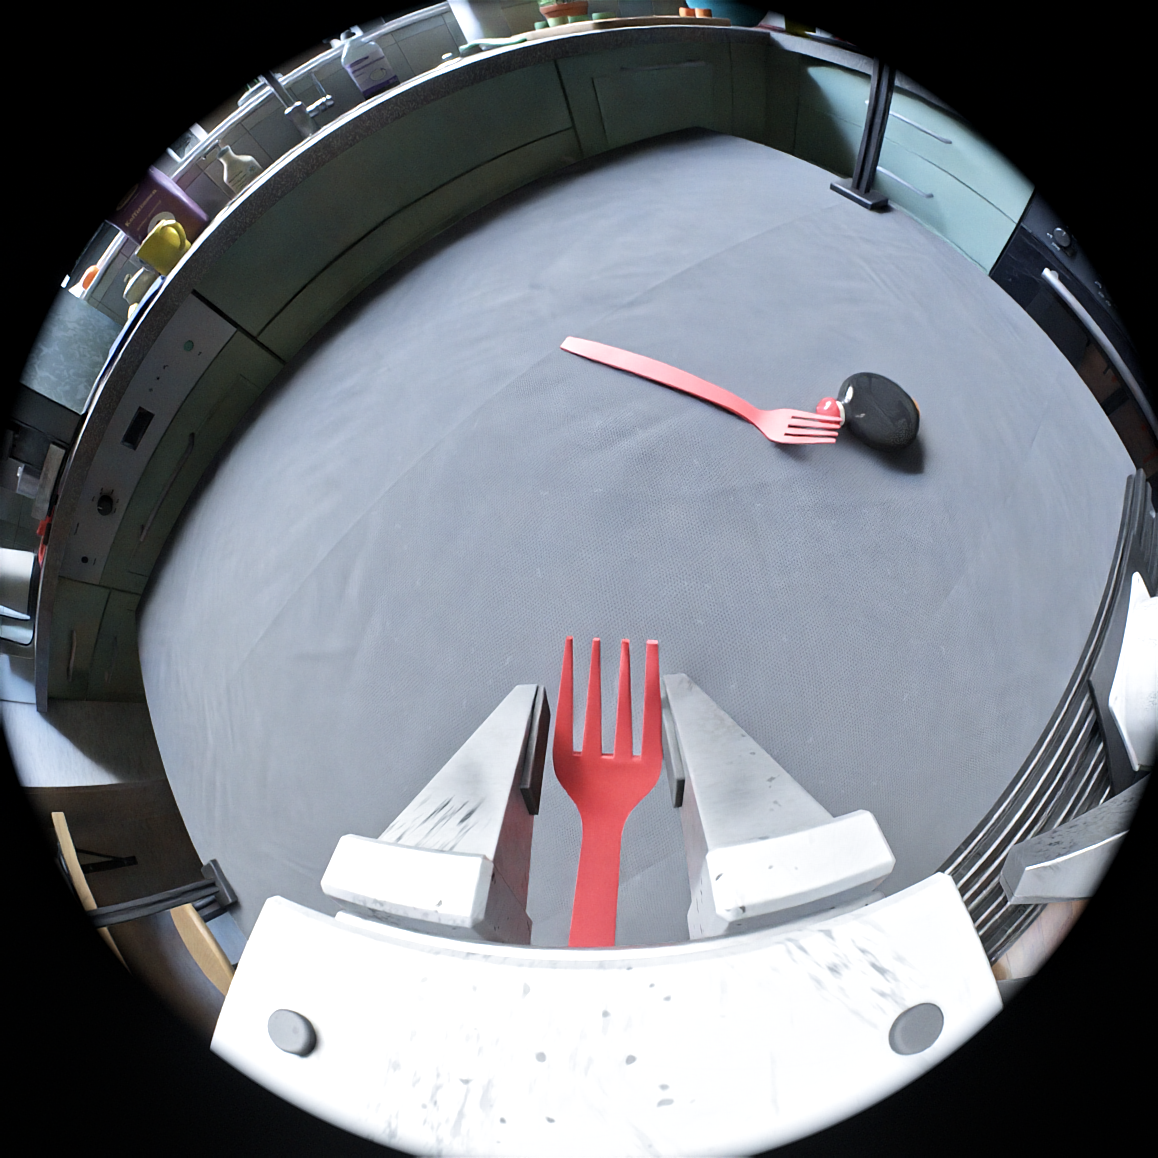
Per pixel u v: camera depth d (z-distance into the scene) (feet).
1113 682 0.313
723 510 0.724
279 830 0.803
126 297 0.905
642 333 0.836
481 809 0.194
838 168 1.301
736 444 0.741
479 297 0.979
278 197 0.709
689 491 0.744
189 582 1.086
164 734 1.018
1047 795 0.352
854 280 0.754
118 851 1.331
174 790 0.961
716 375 0.778
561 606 0.754
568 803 0.681
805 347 0.748
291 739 0.838
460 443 0.874
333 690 0.831
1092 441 0.483
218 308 1.020
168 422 1.143
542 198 1.066
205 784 0.907
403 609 0.825
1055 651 0.481
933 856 0.486
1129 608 0.314
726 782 0.196
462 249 1.070
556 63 0.730
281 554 0.953
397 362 0.991
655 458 0.770
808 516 0.687
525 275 0.962
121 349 0.675
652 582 0.727
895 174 1.005
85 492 0.881
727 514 0.721
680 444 0.765
